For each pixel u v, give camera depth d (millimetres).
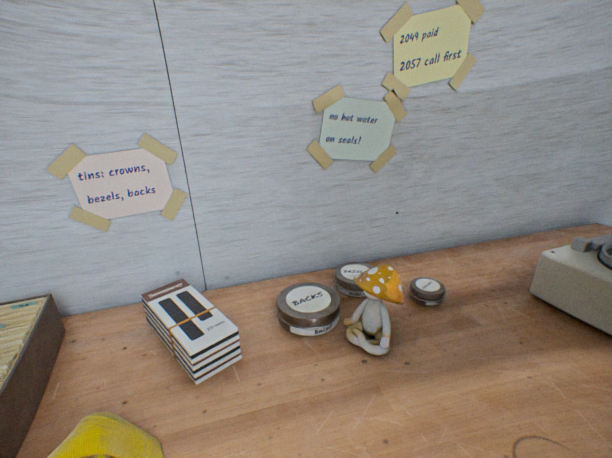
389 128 559
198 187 519
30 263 503
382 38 503
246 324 503
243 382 414
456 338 468
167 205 516
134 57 436
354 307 530
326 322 471
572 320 496
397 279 431
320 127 530
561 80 608
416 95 550
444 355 442
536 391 396
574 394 396
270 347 461
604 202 754
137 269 547
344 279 549
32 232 487
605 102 649
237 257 584
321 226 602
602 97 643
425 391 396
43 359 424
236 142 507
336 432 356
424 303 527
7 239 483
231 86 476
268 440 351
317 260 629
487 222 698
